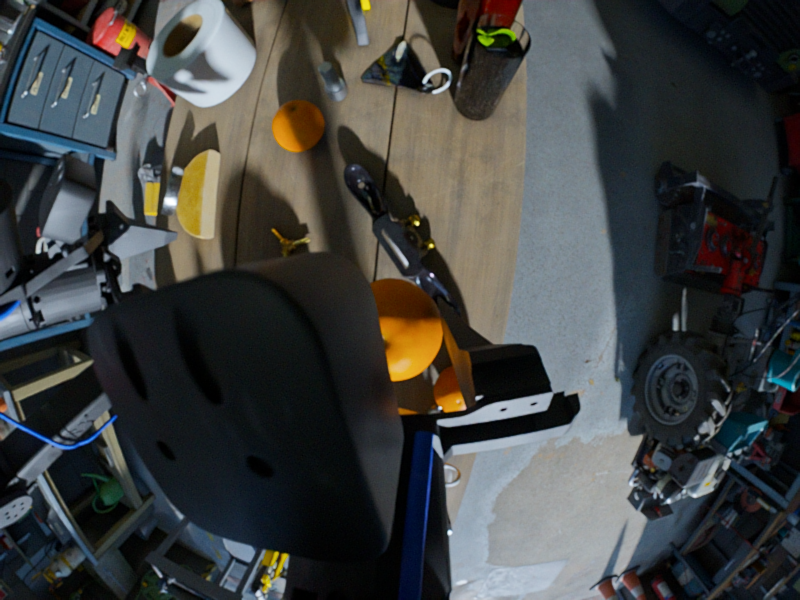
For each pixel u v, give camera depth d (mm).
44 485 625
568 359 1189
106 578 826
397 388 396
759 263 742
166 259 384
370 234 363
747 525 913
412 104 330
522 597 1565
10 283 72
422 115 332
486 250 358
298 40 315
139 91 1049
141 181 631
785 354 466
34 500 558
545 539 1405
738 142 880
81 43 545
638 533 1404
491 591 1539
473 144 335
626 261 1095
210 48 235
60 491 951
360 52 318
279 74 327
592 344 1170
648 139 977
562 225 1093
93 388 213
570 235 1097
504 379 95
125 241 194
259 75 328
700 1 435
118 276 169
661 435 872
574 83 966
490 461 1298
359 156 346
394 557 57
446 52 312
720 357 678
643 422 1007
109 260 153
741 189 939
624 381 1192
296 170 353
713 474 692
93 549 810
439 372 389
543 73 971
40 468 129
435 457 91
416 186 349
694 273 929
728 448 609
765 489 716
